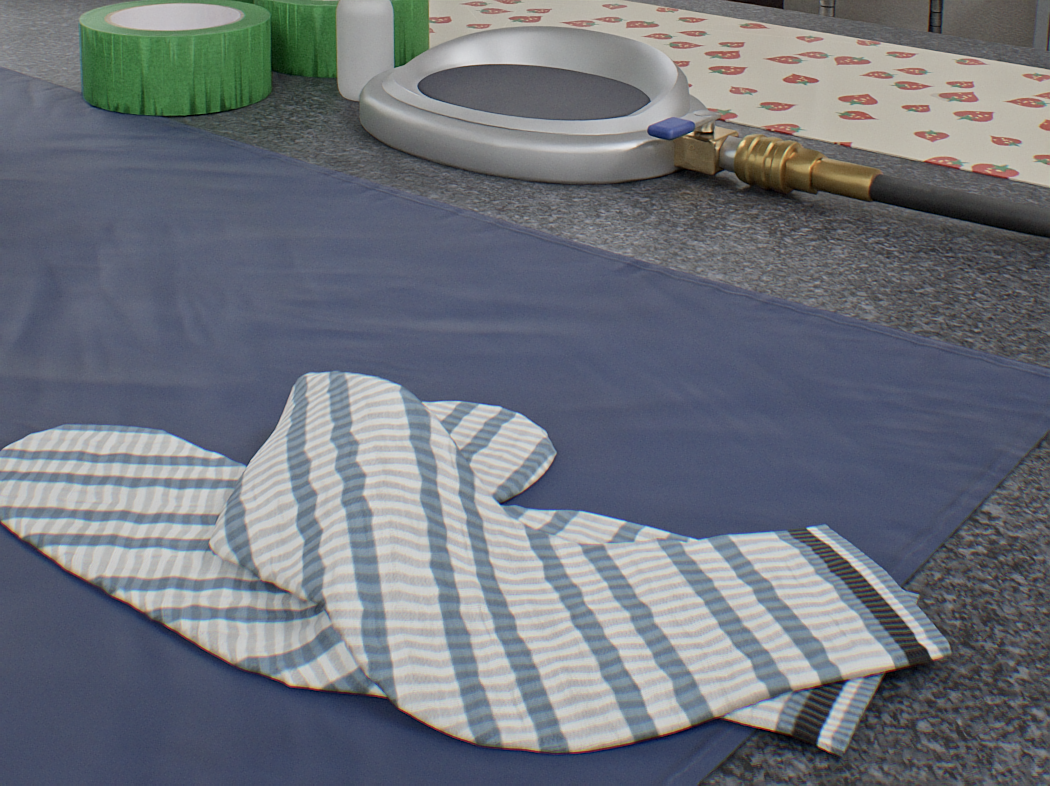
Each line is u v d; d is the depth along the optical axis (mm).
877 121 816
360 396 405
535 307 561
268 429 459
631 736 309
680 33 1033
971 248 623
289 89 876
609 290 578
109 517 393
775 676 322
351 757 304
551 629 342
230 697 323
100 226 637
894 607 349
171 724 312
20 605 354
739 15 1099
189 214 656
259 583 365
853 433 458
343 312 553
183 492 410
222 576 367
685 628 343
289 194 686
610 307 561
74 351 509
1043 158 746
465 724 311
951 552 388
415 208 671
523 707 316
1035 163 738
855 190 665
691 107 765
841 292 577
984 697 323
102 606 357
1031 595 365
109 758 298
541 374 503
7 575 368
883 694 327
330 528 356
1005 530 398
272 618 350
